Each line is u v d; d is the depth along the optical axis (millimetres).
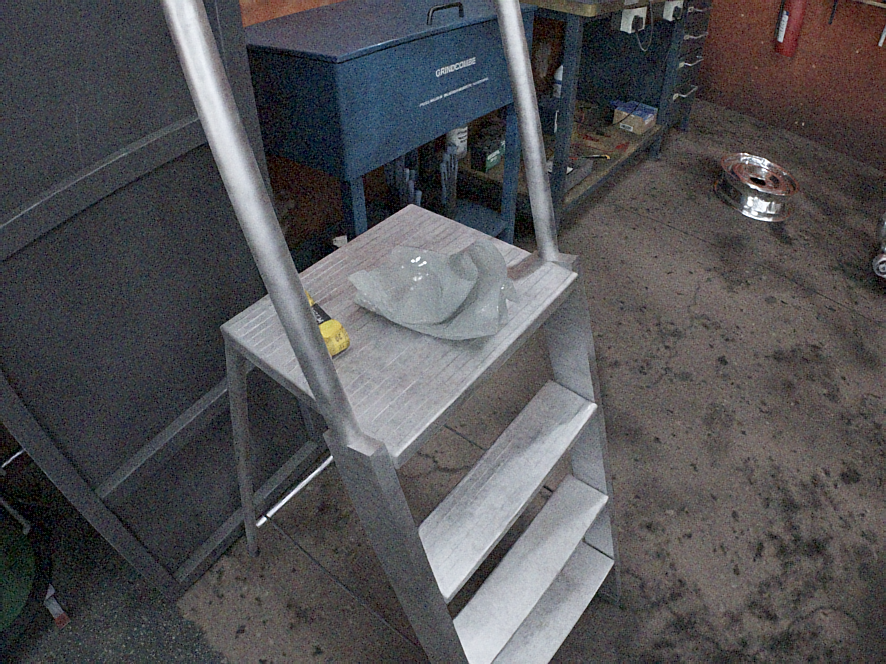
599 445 769
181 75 666
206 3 633
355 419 437
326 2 1449
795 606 1009
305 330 377
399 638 1026
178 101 682
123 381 792
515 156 1607
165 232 759
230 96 294
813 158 2790
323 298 573
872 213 2336
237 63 702
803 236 2121
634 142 2320
